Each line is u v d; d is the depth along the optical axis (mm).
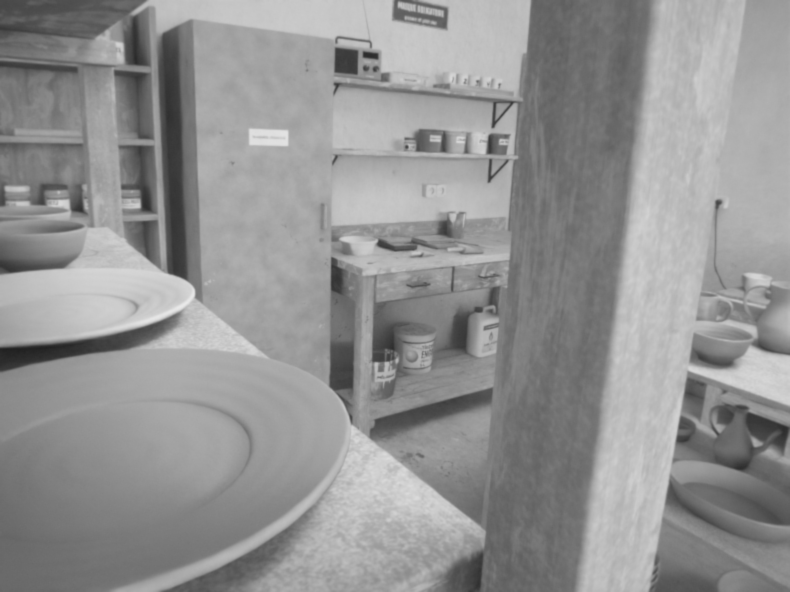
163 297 497
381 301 2538
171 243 2590
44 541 209
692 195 169
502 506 207
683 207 168
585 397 172
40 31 804
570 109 166
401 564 218
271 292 2446
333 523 240
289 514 208
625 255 159
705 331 1452
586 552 180
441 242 3023
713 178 174
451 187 3425
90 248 767
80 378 328
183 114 2243
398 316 3407
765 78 3235
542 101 174
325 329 2636
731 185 3450
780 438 3057
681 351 185
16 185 2104
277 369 341
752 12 3251
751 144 3334
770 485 1460
